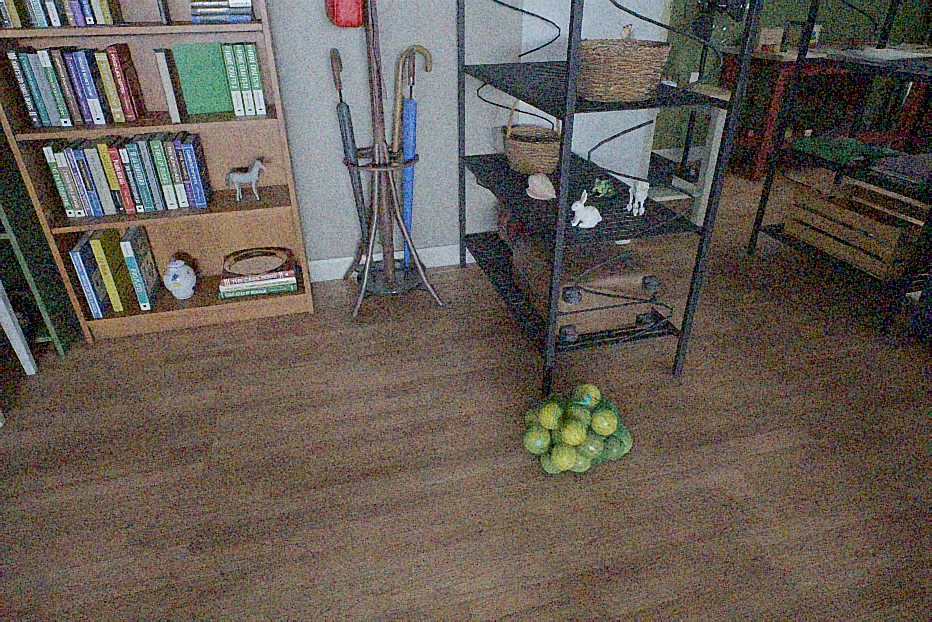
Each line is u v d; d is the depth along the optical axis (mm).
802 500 1429
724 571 1261
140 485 1493
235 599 1215
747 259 2651
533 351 2013
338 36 2079
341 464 1551
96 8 1733
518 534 1350
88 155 1882
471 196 2510
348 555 1305
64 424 1703
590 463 1471
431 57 2101
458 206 2517
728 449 1586
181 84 1916
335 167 2300
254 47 1853
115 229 2147
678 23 3603
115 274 2082
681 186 3014
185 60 1891
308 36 2055
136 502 1445
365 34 1909
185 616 1183
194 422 1705
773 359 1957
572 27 1263
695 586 1231
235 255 2281
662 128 3923
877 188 3515
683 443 1608
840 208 2241
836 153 2200
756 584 1233
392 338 2095
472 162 2286
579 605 1196
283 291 2224
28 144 1807
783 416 1703
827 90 4116
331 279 2513
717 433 1642
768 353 1988
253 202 2077
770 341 2054
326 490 1473
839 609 1183
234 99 1907
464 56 2165
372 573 1265
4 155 1805
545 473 1516
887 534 1340
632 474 1510
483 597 1213
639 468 1528
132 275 2041
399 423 1693
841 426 1663
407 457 1572
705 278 2488
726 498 1437
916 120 4246
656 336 1812
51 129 1781
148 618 1180
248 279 2163
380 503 1434
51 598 1221
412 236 2528
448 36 2175
